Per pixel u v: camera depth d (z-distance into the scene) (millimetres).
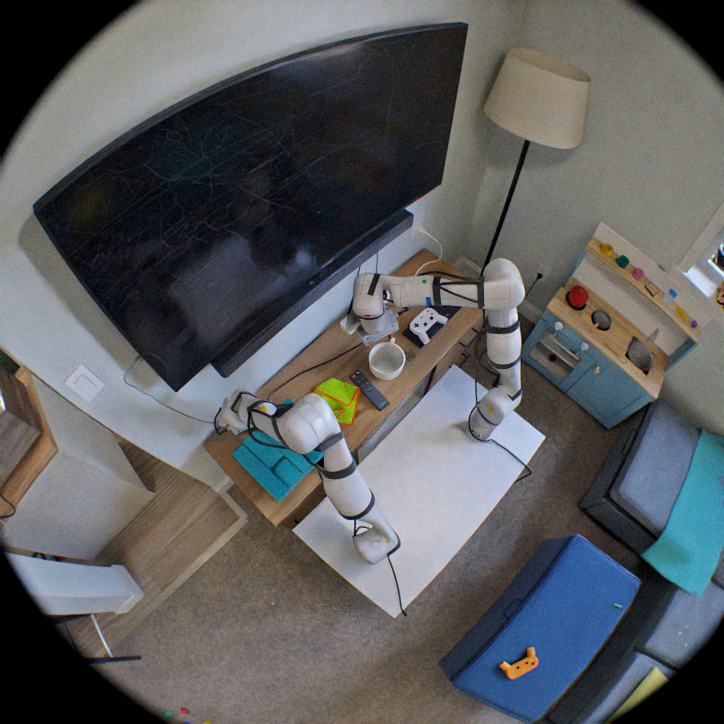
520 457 1370
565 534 1706
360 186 999
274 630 1427
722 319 1263
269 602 1498
